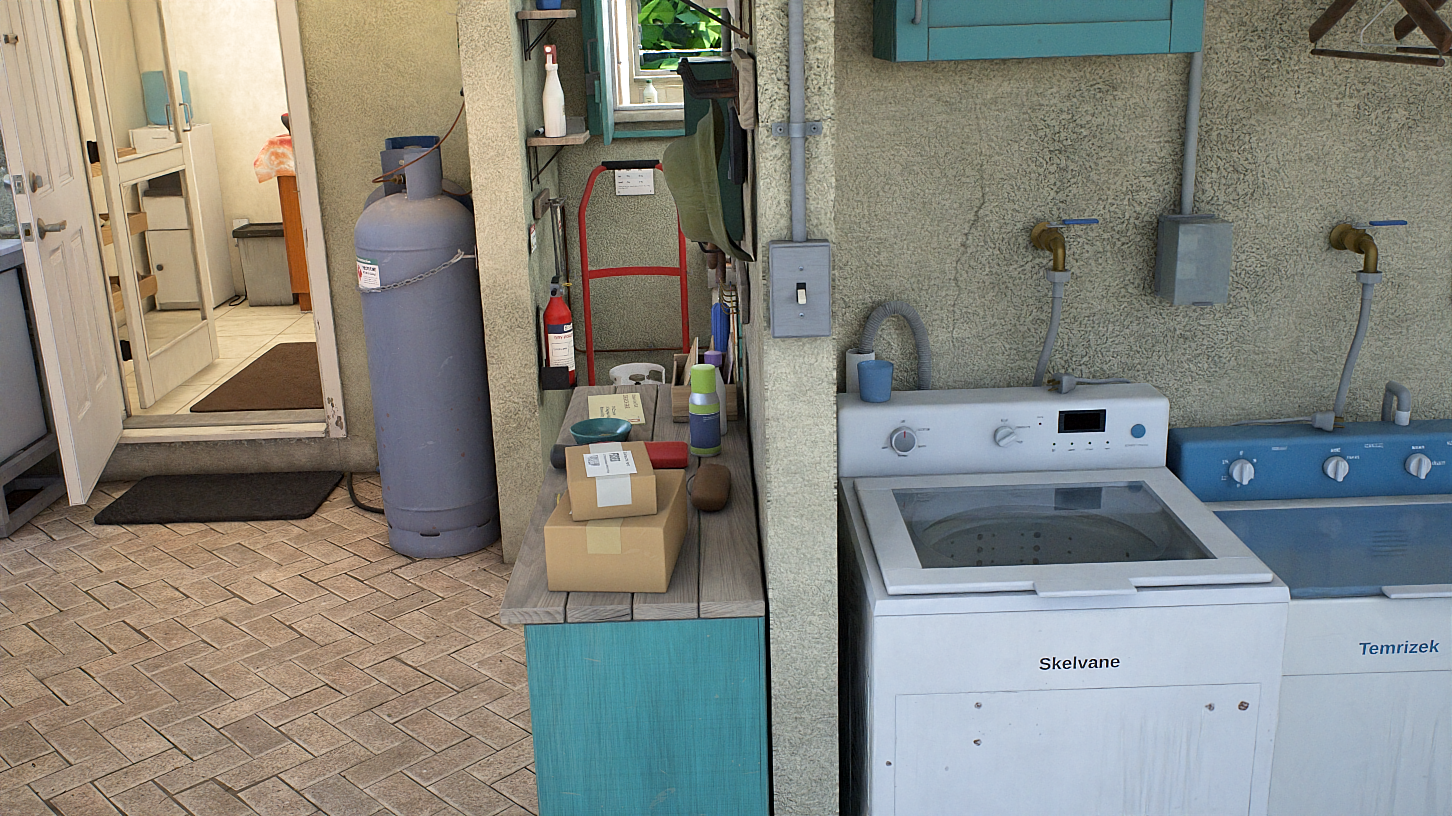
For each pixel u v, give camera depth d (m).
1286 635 1.912
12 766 3.080
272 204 7.250
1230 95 2.234
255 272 7.026
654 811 1.909
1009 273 2.316
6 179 3.913
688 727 1.871
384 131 4.647
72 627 3.779
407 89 4.606
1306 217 2.296
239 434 4.920
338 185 4.699
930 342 2.352
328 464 4.992
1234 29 2.202
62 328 4.172
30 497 4.824
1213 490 2.242
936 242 2.300
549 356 4.005
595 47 4.511
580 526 1.831
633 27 7.071
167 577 4.116
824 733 1.872
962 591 1.763
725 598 1.824
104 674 3.511
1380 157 2.265
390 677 3.432
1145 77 2.224
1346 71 2.224
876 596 1.768
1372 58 1.958
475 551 4.227
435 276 3.935
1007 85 2.222
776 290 1.650
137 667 3.539
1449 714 1.950
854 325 2.339
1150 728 1.810
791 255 1.637
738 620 1.824
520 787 2.922
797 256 1.638
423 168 3.940
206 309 5.777
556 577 1.855
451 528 4.159
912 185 2.271
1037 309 2.334
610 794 1.900
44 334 4.020
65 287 4.250
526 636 1.827
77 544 4.398
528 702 3.284
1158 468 2.214
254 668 3.504
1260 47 2.211
